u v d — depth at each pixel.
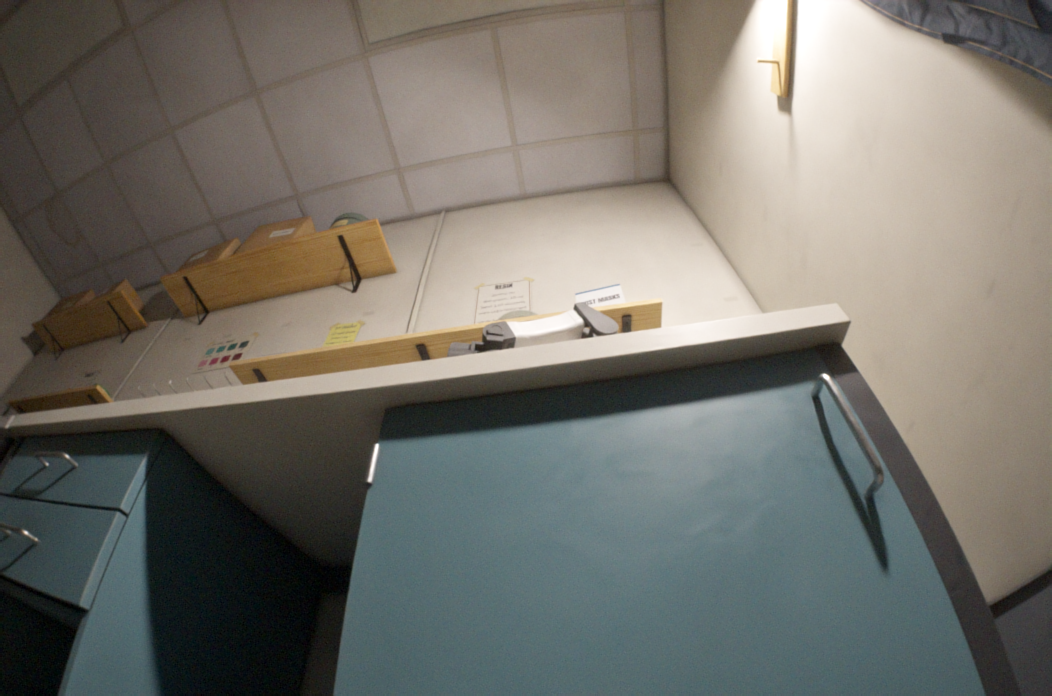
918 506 0.316
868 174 0.735
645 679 0.273
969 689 0.189
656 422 0.450
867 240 0.786
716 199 1.635
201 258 1.925
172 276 1.846
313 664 0.775
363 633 0.325
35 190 1.873
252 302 1.990
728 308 1.435
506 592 0.343
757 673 0.258
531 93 1.937
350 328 1.673
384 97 1.904
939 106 0.497
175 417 0.540
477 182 2.236
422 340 1.225
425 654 0.308
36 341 2.209
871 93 0.654
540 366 0.494
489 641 0.313
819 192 0.933
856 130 0.735
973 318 0.522
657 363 0.496
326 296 1.892
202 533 0.588
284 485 0.659
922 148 0.566
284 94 1.831
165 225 2.214
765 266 1.316
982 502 0.502
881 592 0.274
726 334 0.484
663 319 1.443
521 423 0.477
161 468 0.536
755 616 0.291
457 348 0.923
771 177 1.160
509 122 2.028
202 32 1.548
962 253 0.527
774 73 0.958
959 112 0.460
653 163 2.191
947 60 0.446
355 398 0.517
